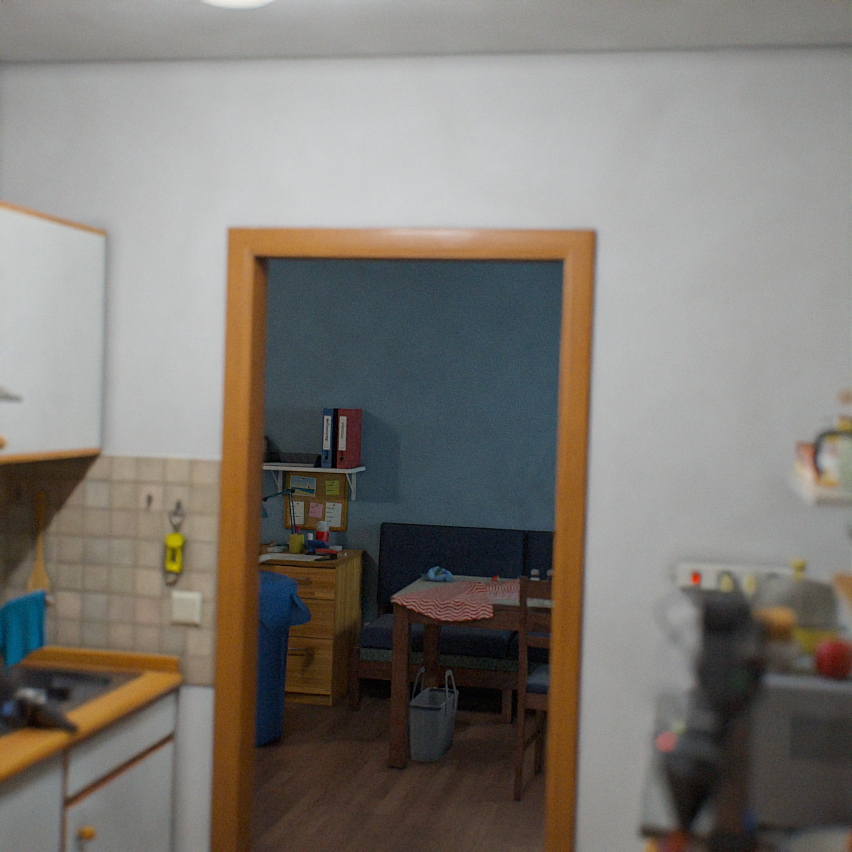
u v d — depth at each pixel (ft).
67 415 10.938
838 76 10.265
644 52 10.568
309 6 9.630
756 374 10.435
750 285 10.432
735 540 10.494
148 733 10.915
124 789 10.494
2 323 9.876
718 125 10.459
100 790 10.066
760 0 9.152
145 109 11.464
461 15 9.731
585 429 10.675
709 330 10.504
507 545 22.743
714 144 10.469
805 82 10.316
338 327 23.706
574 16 9.666
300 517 23.893
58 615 11.708
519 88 10.782
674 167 10.536
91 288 11.280
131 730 10.580
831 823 7.216
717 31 9.948
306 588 21.901
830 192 10.293
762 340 10.421
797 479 8.946
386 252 11.011
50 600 10.949
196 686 11.470
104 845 10.176
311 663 21.908
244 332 11.272
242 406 11.289
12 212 9.961
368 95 11.047
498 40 10.386
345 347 23.686
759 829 6.242
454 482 23.318
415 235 10.937
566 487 10.718
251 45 10.789
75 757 9.634
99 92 11.550
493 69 10.824
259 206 11.266
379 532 23.621
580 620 10.720
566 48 10.562
